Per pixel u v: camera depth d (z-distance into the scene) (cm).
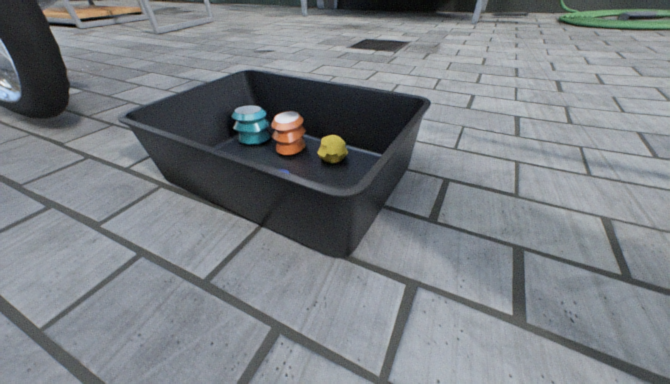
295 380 22.1
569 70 83.7
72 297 28.5
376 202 32.1
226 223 36.3
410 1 205.8
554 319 25.6
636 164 44.7
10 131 58.5
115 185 43.2
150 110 39.6
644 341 24.2
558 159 46.3
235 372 22.8
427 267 30.3
